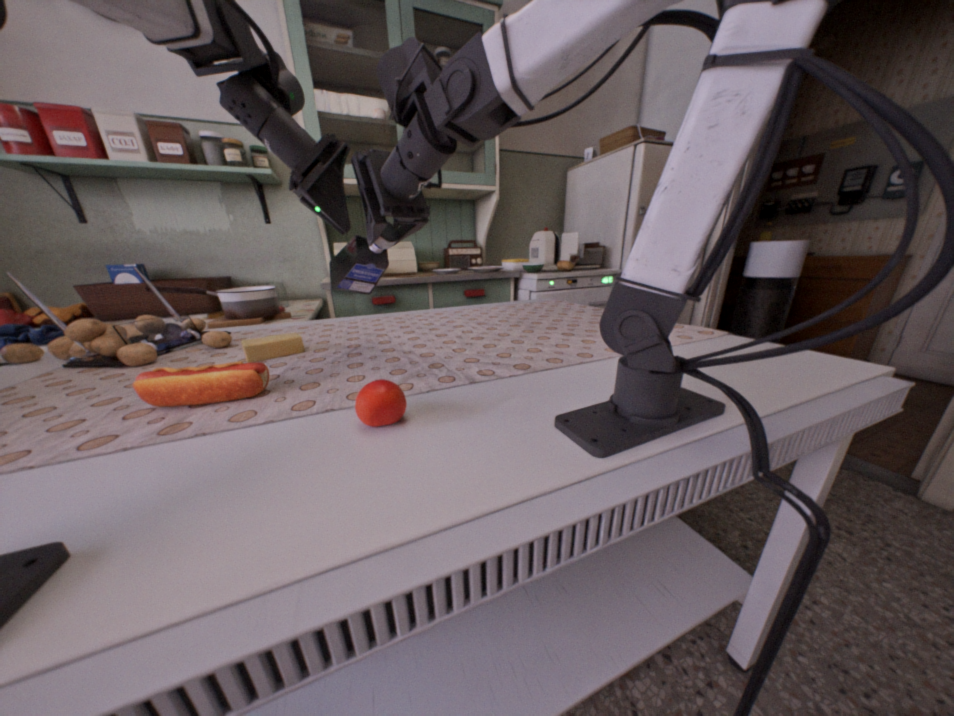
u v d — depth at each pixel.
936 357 2.038
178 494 0.254
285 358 0.593
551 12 0.259
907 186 0.169
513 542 0.205
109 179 1.193
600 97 1.836
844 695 0.655
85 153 1.059
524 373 0.481
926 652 0.719
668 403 0.304
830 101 2.306
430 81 0.325
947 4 1.828
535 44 0.270
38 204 1.144
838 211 2.334
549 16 0.260
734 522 1.073
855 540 0.994
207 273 1.387
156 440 0.331
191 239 1.333
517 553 0.213
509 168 1.756
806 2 0.189
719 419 0.337
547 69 0.281
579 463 0.275
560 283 1.399
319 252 1.526
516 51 0.276
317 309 1.317
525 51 0.274
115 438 0.337
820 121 2.367
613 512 0.241
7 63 1.031
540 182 1.849
